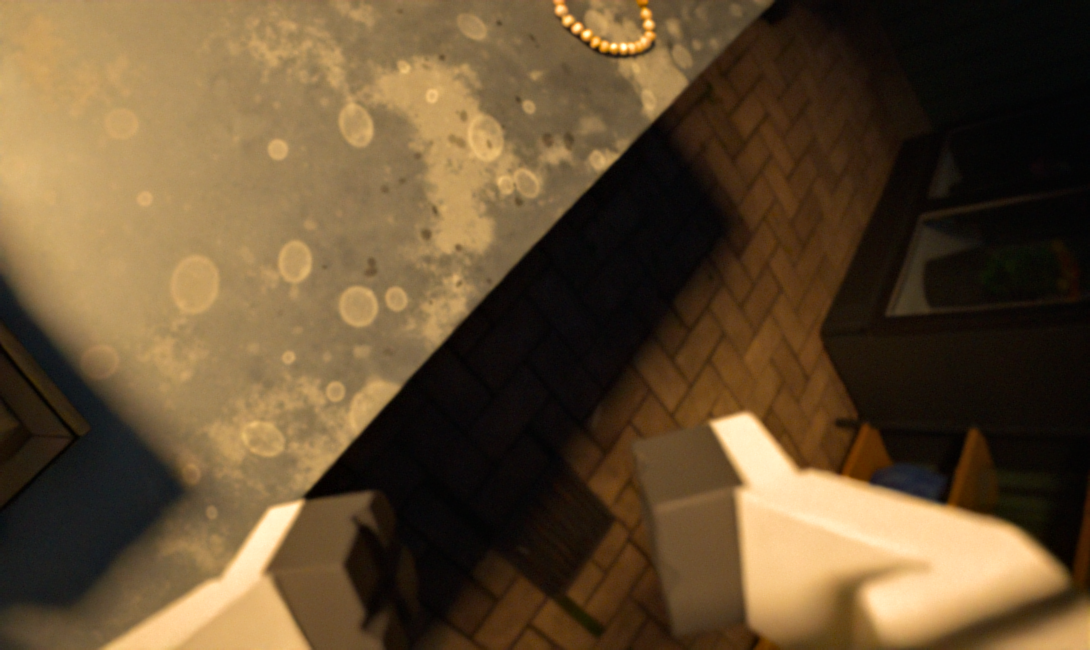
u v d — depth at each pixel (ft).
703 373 5.389
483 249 0.836
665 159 5.291
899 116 8.140
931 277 6.496
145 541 0.571
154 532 0.577
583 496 4.627
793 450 6.146
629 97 1.013
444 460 3.946
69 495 0.530
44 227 0.531
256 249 0.665
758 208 6.037
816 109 6.947
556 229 4.570
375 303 0.745
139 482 0.574
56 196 0.538
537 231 0.888
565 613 4.401
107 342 0.565
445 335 0.796
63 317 0.540
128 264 0.582
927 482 5.642
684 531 0.183
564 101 0.932
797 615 0.169
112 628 0.538
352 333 0.726
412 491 3.807
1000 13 6.177
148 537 0.573
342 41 0.733
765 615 0.184
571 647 4.409
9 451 0.431
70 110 0.546
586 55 0.965
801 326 6.338
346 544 0.196
